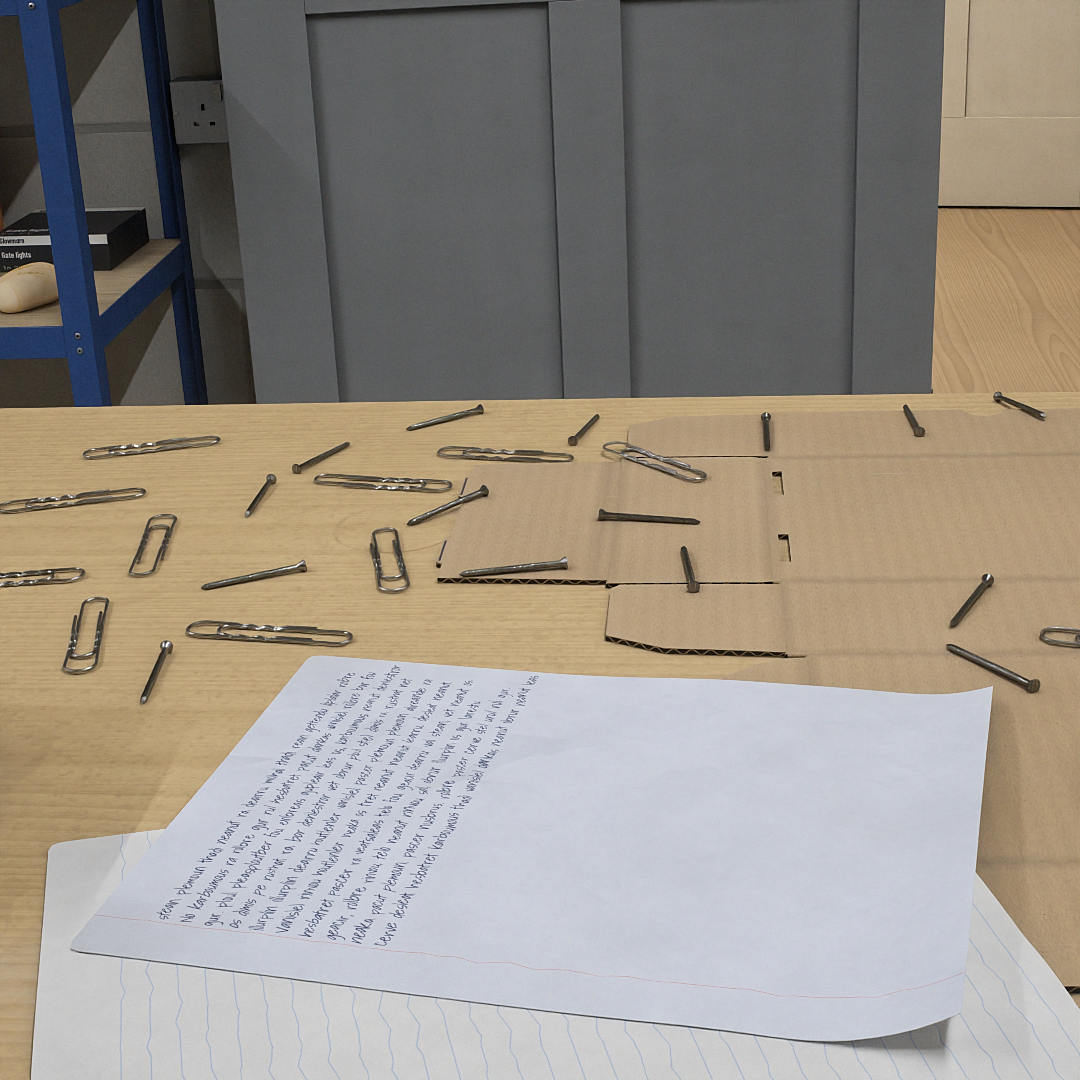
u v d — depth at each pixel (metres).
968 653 0.732
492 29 2.294
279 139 2.319
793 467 0.942
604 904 0.588
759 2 2.301
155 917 0.591
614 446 0.992
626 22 2.301
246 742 0.700
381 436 1.024
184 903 0.598
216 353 2.649
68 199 2.113
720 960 0.556
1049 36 4.628
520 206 2.383
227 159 2.537
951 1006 0.509
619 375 2.467
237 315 2.625
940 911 0.559
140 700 0.735
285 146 2.323
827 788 0.643
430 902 0.593
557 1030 0.530
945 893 0.567
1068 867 0.593
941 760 0.653
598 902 0.589
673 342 2.465
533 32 2.299
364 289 2.413
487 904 0.590
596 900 0.590
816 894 0.584
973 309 3.944
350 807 0.651
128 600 0.830
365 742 0.697
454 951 0.567
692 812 0.632
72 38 2.489
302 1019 0.539
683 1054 0.517
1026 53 4.656
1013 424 0.989
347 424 1.046
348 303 2.419
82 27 2.482
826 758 0.662
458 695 0.729
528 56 2.310
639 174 2.376
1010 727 0.680
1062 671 0.720
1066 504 0.880
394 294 2.418
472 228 2.390
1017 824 0.618
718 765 0.661
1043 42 4.637
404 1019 0.538
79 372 2.195
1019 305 3.958
